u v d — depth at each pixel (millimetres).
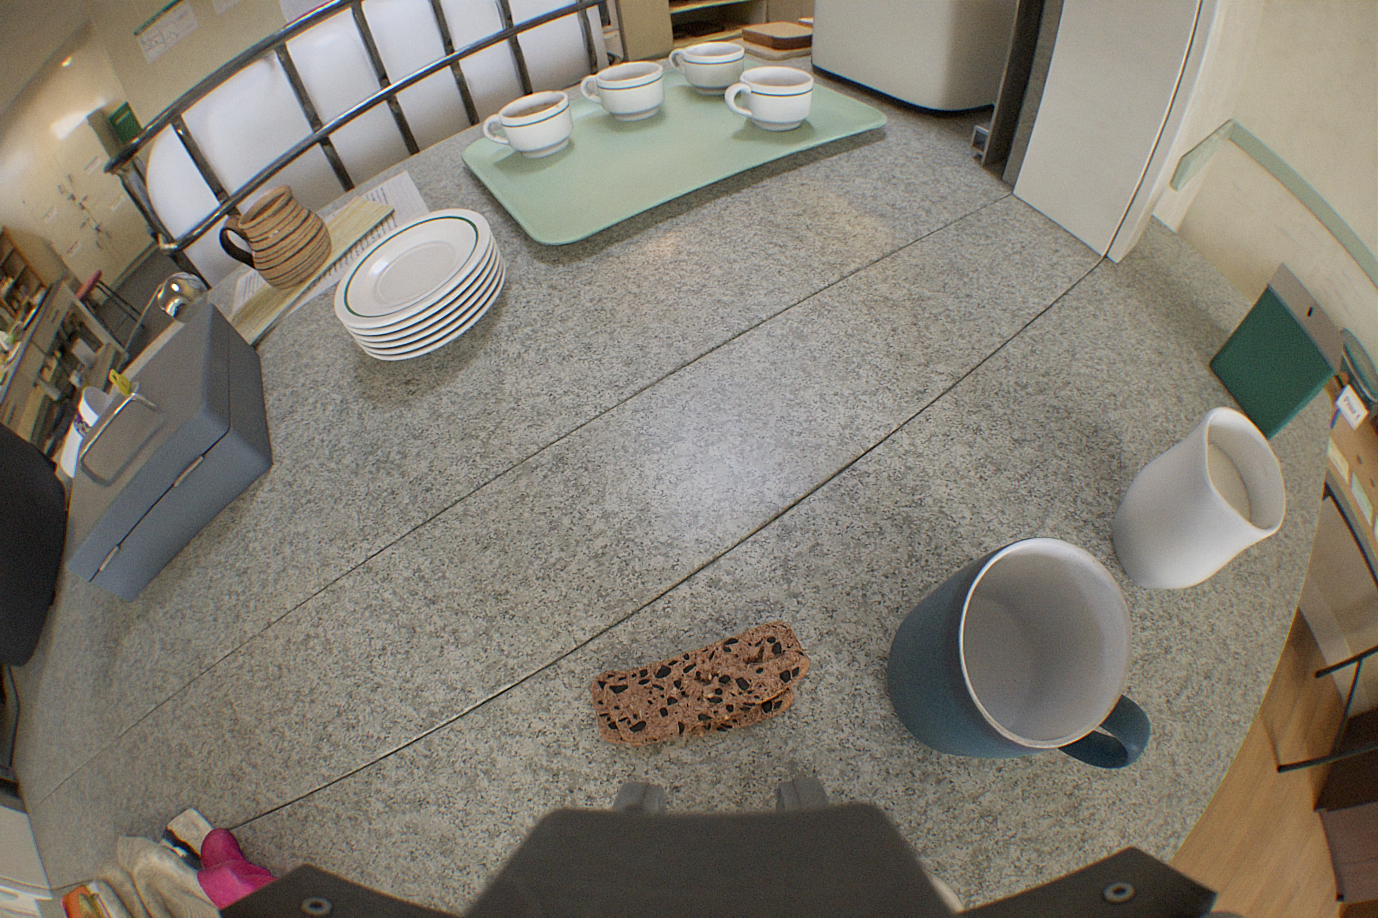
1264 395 255
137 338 2295
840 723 230
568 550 293
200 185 550
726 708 227
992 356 338
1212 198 752
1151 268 383
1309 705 619
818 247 411
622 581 281
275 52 534
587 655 261
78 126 1641
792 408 329
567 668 258
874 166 480
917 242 408
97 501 242
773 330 365
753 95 487
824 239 416
